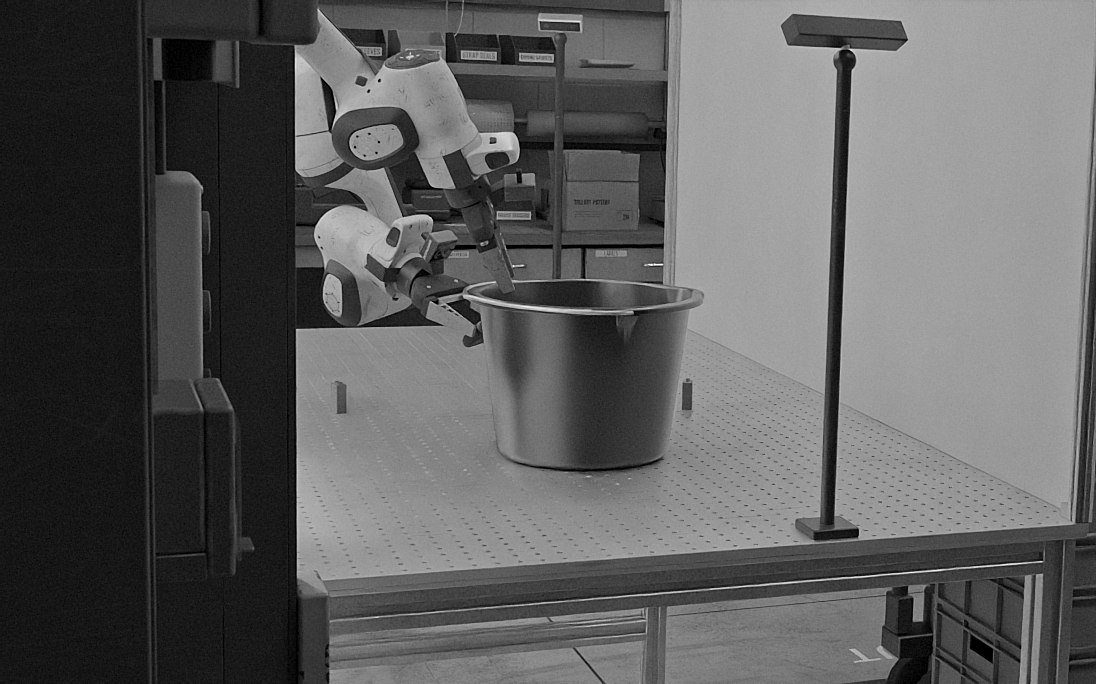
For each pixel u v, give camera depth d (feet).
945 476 7.958
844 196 6.709
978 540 7.028
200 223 3.843
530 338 7.634
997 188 7.901
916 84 8.662
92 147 2.326
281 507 4.470
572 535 6.729
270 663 4.514
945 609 11.007
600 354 7.633
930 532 6.973
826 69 9.728
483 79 19.122
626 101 19.800
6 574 2.357
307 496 7.169
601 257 17.883
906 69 8.766
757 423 8.988
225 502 2.889
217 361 4.358
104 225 2.345
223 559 2.900
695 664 13.810
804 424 9.008
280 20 2.656
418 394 9.419
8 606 2.363
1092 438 7.172
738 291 11.137
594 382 7.661
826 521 6.876
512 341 7.689
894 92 8.903
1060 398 7.414
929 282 8.567
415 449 8.099
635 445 7.836
